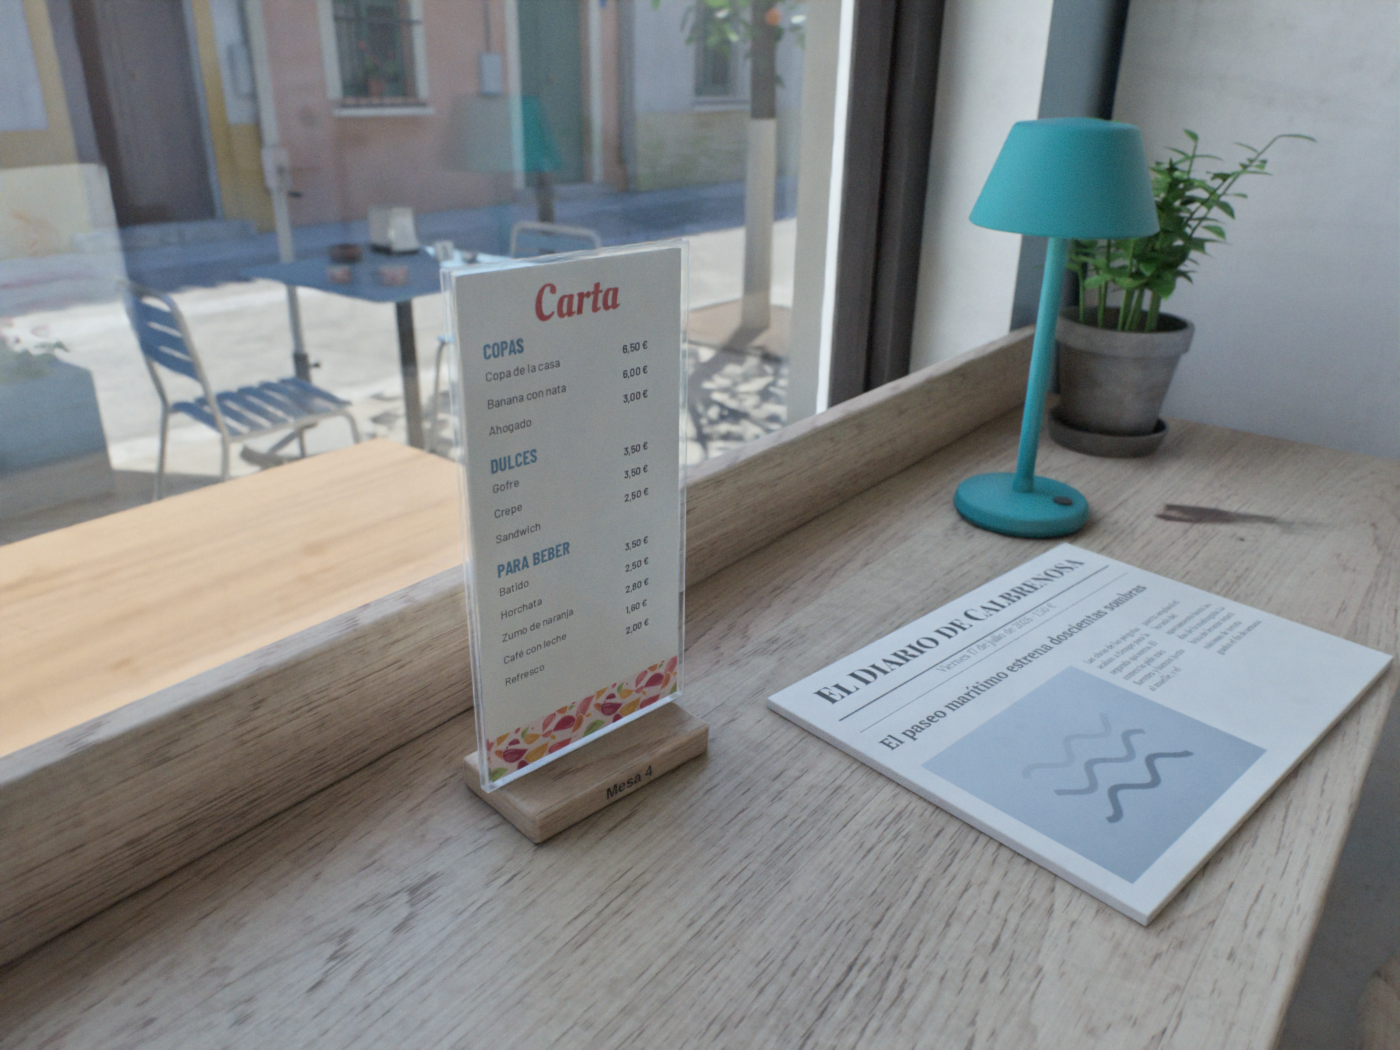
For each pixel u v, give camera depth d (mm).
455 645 506
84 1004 359
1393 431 979
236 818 433
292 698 440
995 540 731
